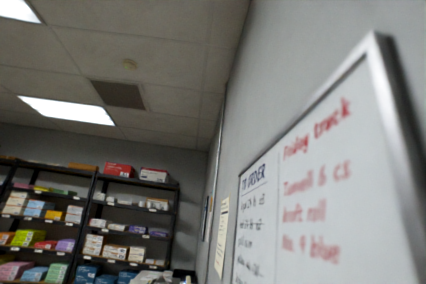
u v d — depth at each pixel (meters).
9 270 2.519
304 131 0.338
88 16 1.380
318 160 0.284
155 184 3.076
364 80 0.211
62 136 3.624
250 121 0.793
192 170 3.692
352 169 0.214
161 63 1.794
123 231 2.802
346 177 0.222
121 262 2.661
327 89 0.273
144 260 2.875
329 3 0.315
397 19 0.189
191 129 3.021
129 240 3.185
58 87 2.288
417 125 0.159
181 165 3.701
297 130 0.364
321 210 0.259
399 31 0.186
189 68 1.825
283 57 0.510
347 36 0.262
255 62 0.838
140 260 2.752
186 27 1.420
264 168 0.519
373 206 0.179
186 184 3.598
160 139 3.524
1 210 2.951
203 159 3.782
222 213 1.155
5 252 2.924
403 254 0.147
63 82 2.184
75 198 2.866
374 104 0.194
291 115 0.423
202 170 3.712
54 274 2.553
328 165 0.259
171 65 1.808
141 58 1.752
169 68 1.848
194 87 2.081
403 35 0.181
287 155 0.393
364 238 0.183
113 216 3.279
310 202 0.288
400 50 0.182
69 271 2.545
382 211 0.169
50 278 2.536
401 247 0.149
